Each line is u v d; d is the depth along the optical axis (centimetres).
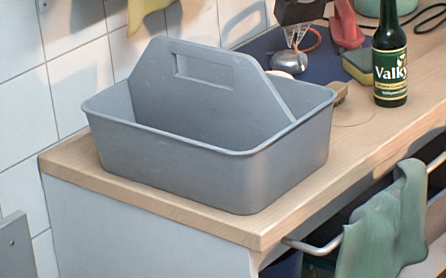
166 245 181.8
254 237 166.3
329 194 177.5
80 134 200.9
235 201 169.2
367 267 180.3
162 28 213.3
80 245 198.1
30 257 197.1
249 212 169.9
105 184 185.3
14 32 185.6
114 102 189.6
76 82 199.1
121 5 203.4
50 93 194.9
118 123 178.0
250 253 169.7
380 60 195.5
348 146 187.7
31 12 187.4
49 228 202.2
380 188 260.9
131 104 192.8
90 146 196.2
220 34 227.2
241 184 166.9
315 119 175.4
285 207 171.6
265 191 170.1
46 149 197.2
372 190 260.4
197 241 176.2
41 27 189.9
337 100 199.7
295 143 172.8
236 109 177.1
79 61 198.5
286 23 204.8
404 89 198.5
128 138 178.3
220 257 174.0
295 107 186.1
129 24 193.4
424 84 207.1
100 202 189.0
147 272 188.2
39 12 188.8
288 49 227.2
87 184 188.6
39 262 202.2
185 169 172.9
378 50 194.9
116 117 190.4
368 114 197.9
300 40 212.3
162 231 181.0
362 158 183.5
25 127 192.2
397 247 189.6
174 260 182.0
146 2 199.2
